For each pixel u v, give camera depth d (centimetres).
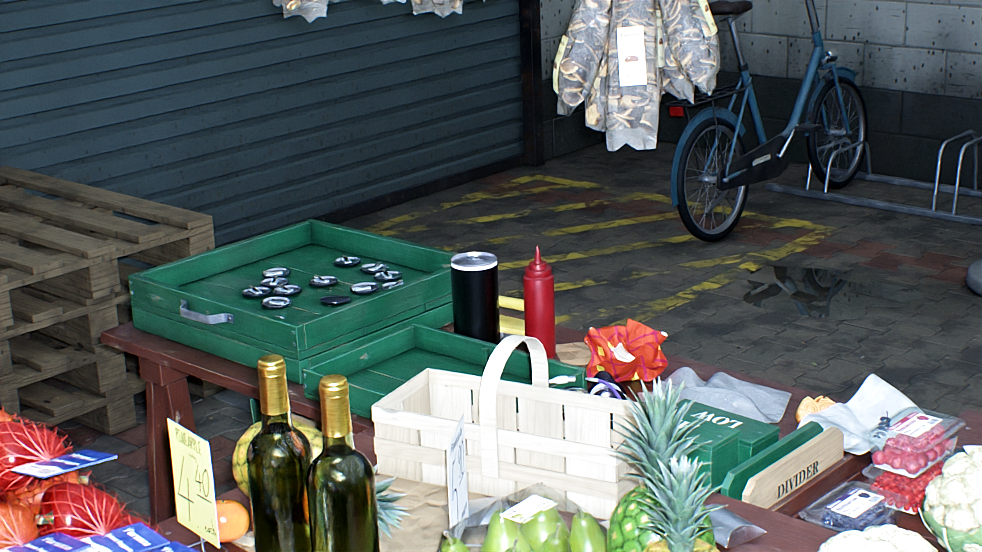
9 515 150.9
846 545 157.1
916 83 676.7
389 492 202.4
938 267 568.4
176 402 292.6
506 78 725.7
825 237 610.2
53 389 446.3
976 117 661.7
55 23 539.0
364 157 664.6
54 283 445.5
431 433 201.9
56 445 155.8
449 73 698.7
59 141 551.3
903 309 525.9
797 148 726.2
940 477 191.9
